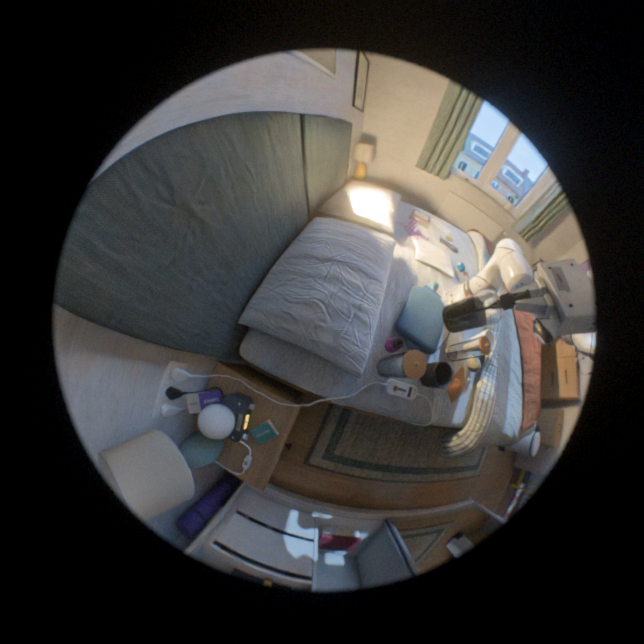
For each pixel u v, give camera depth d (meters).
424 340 0.426
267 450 0.368
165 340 0.214
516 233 0.753
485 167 0.499
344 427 0.826
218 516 0.215
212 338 0.370
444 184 0.953
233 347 0.492
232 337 0.468
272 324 0.405
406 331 0.443
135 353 0.170
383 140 0.815
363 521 0.443
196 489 0.328
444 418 0.370
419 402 0.401
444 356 0.456
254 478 0.317
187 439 0.255
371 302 0.410
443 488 0.529
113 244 0.063
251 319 0.421
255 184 0.273
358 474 0.682
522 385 0.310
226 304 0.387
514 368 0.350
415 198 1.318
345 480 0.669
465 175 0.738
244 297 0.462
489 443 0.265
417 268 0.604
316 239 0.480
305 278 0.418
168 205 0.122
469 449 0.267
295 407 0.431
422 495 0.539
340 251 0.444
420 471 0.643
